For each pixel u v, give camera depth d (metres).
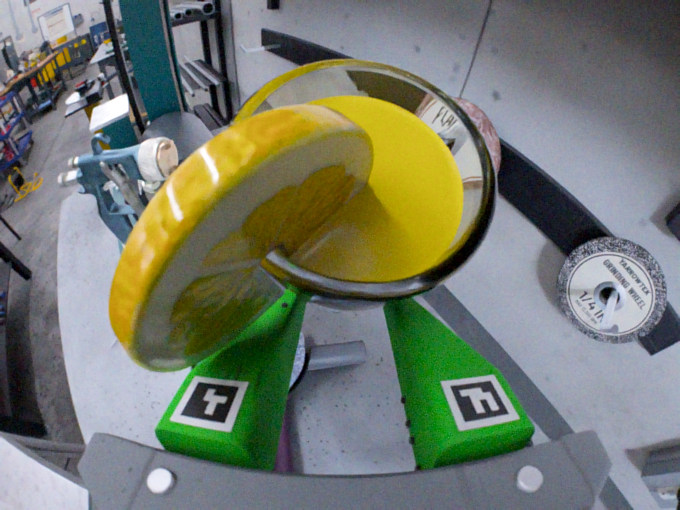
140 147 0.170
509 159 0.239
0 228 1.293
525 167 0.229
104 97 2.779
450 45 0.231
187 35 1.031
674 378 0.146
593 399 0.253
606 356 0.225
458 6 0.196
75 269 0.359
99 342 0.302
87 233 0.407
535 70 0.179
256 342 0.085
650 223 0.149
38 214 1.448
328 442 0.284
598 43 0.120
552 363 0.301
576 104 0.166
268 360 0.078
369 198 0.078
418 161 0.083
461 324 0.394
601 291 0.205
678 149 0.105
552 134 0.199
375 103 0.087
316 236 0.073
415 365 0.078
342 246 0.073
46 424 0.716
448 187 0.081
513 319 0.337
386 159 0.082
